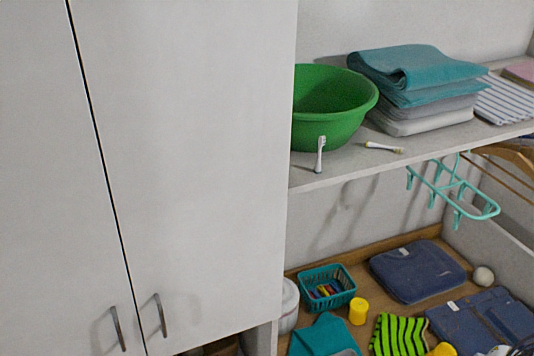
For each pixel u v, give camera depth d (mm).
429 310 1558
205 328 1035
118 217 780
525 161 1297
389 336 1493
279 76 754
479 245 1729
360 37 1253
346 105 1140
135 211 787
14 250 736
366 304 1545
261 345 1302
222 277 965
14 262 748
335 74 1144
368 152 1040
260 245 958
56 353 896
